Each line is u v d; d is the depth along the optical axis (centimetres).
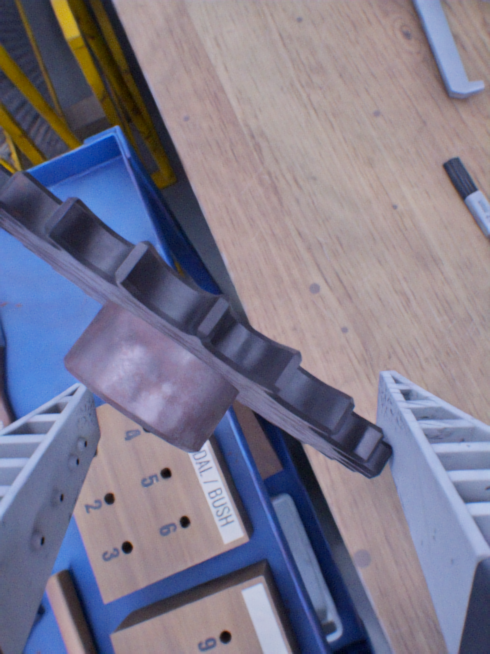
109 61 92.0
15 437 11.4
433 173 41.5
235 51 45.4
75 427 12.6
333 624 99.2
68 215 9.1
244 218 42.6
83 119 135.4
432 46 42.2
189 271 88.9
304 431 12.8
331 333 40.2
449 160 40.6
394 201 41.5
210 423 13.9
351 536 37.5
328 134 43.1
